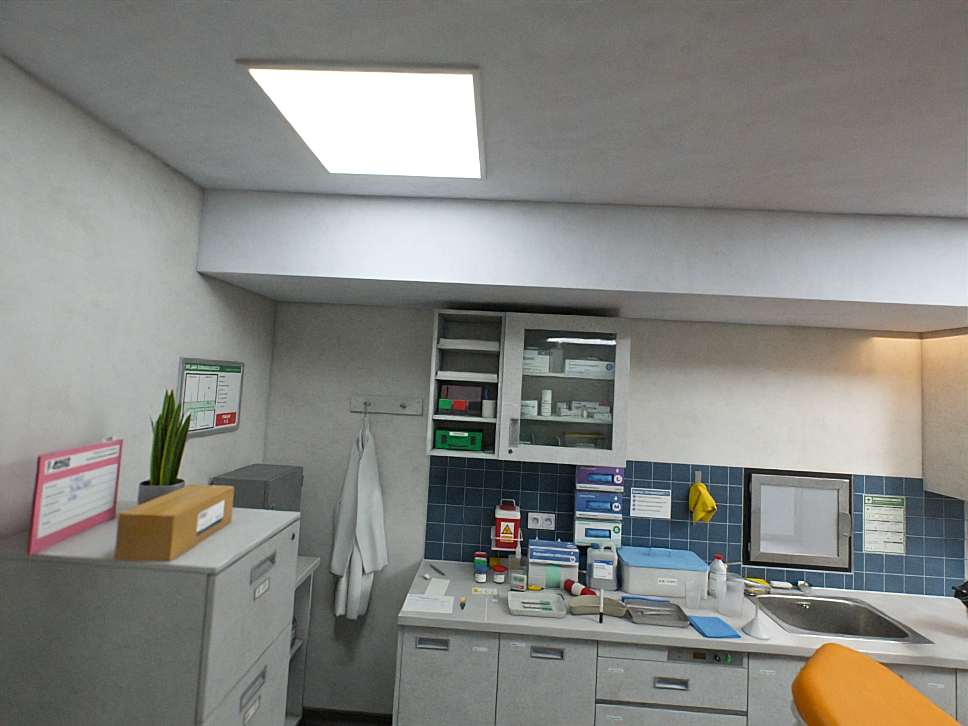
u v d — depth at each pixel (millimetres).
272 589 1381
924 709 1324
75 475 1228
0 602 1106
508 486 2488
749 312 2164
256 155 1609
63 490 1189
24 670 1093
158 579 1094
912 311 1936
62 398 1356
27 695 1089
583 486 2395
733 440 2464
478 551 2472
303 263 1899
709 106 1197
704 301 1967
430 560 2476
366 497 2434
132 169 1564
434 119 1308
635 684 1855
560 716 1859
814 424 2453
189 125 1434
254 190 1923
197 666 1078
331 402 2563
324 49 1065
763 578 2405
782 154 1411
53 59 1154
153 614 1090
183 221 1824
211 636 1085
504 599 2078
